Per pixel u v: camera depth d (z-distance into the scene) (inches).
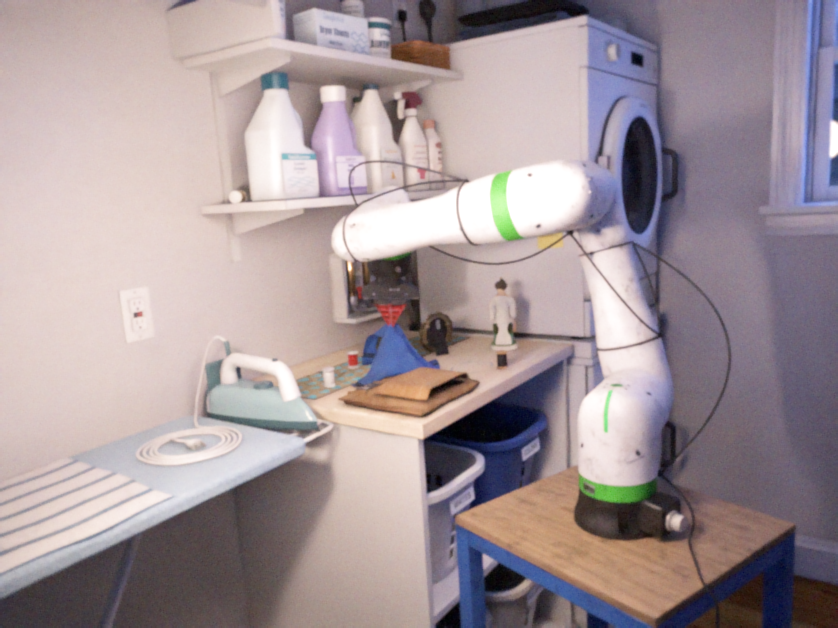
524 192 46.44
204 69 62.12
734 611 85.34
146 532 61.25
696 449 97.04
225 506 68.30
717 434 95.00
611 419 46.05
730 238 89.41
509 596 72.20
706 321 93.05
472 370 67.68
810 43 82.81
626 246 52.42
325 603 64.19
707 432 95.73
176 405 63.03
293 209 61.49
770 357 89.33
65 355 54.45
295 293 74.42
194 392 64.55
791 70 81.71
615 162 74.00
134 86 57.91
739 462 94.01
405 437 54.81
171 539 63.41
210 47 57.52
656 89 89.17
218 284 66.08
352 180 66.43
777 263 86.83
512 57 74.87
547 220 46.41
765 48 83.25
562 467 79.00
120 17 56.56
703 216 90.79
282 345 73.30
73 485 45.59
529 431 72.09
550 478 57.67
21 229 51.23
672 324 95.71
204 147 63.91
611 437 46.29
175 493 43.34
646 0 89.86
